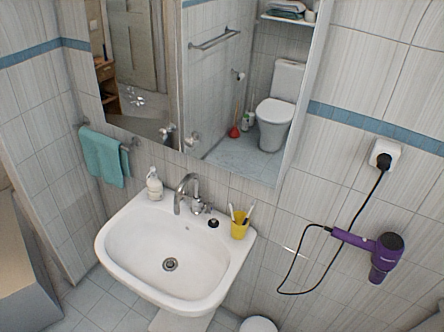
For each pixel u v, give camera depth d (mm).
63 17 1072
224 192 1162
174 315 1667
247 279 1434
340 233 871
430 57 580
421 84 619
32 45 1041
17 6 942
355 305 1144
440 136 654
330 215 960
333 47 679
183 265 1186
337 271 1088
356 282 1069
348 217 927
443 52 566
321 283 1172
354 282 1075
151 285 1107
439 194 729
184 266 1183
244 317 1686
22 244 1481
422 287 922
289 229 1093
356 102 722
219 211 1240
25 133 1154
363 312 1144
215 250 1176
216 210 1243
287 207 1036
